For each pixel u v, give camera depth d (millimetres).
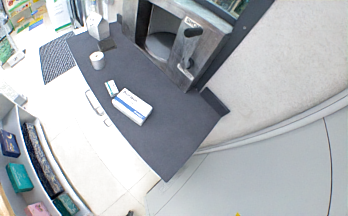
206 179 499
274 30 207
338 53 97
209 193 389
